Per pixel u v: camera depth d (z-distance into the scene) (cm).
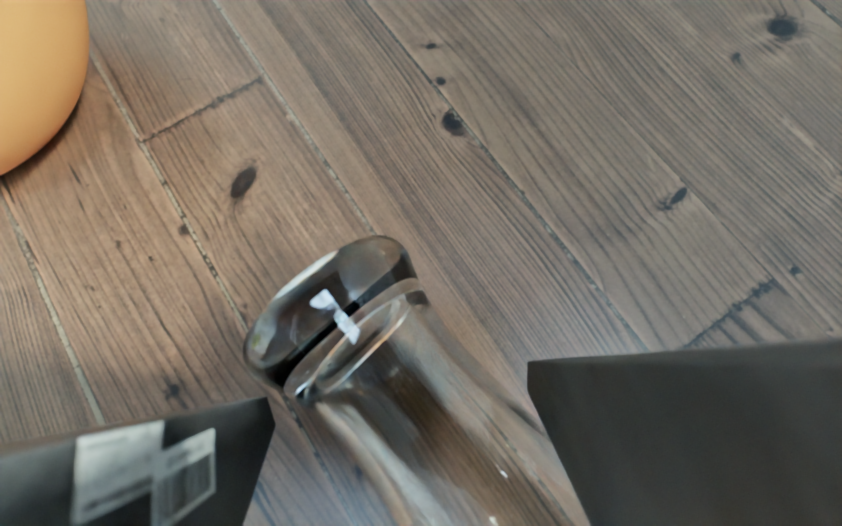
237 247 16.4
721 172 17.0
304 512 13.9
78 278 16.1
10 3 11.3
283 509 13.9
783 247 16.1
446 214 16.6
